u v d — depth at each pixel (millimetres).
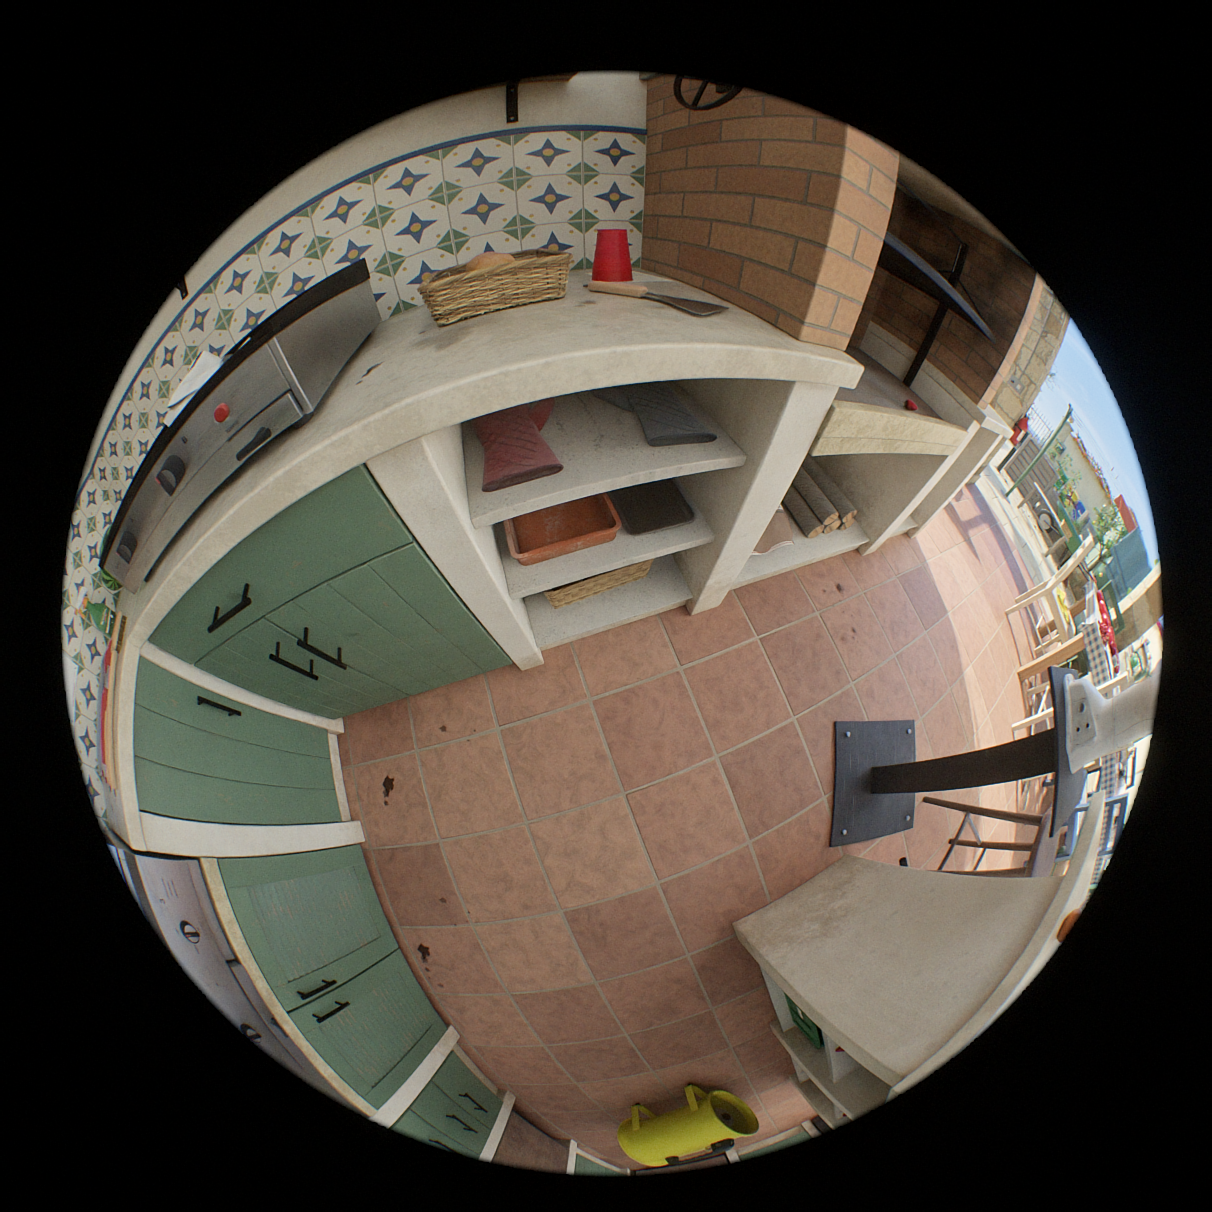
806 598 1198
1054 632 1147
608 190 309
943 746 928
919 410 605
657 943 724
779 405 433
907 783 713
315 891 469
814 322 293
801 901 681
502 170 196
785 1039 383
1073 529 1149
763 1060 392
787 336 330
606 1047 507
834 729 994
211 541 204
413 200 191
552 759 970
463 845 846
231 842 289
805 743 981
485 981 630
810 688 1056
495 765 957
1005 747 375
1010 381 732
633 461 553
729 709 1034
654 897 795
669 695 1053
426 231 289
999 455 2405
